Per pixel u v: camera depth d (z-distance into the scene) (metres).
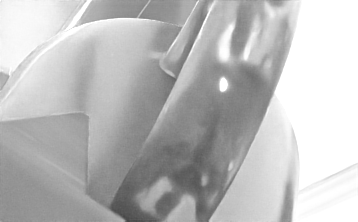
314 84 0.836
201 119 0.126
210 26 0.133
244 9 0.135
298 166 0.214
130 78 0.182
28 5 0.406
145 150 0.129
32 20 0.399
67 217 0.073
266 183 0.181
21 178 0.072
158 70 0.187
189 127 0.126
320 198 1.063
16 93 0.188
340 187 1.025
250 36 0.132
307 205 1.088
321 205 1.080
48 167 0.102
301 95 0.859
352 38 0.759
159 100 0.177
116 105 0.172
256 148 0.185
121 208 0.133
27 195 0.071
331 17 0.738
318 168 0.992
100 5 0.392
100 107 0.171
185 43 0.188
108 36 0.200
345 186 1.021
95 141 0.160
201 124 0.126
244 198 0.169
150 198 0.130
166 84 0.183
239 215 0.163
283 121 0.208
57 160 0.107
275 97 0.210
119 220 0.077
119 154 0.158
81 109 0.171
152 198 0.130
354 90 0.833
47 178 0.075
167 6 0.427
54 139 0.116
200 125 0.126
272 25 0.135
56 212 0.072
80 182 0.105
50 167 0.103
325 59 0.796
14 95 0.187
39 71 0.194
